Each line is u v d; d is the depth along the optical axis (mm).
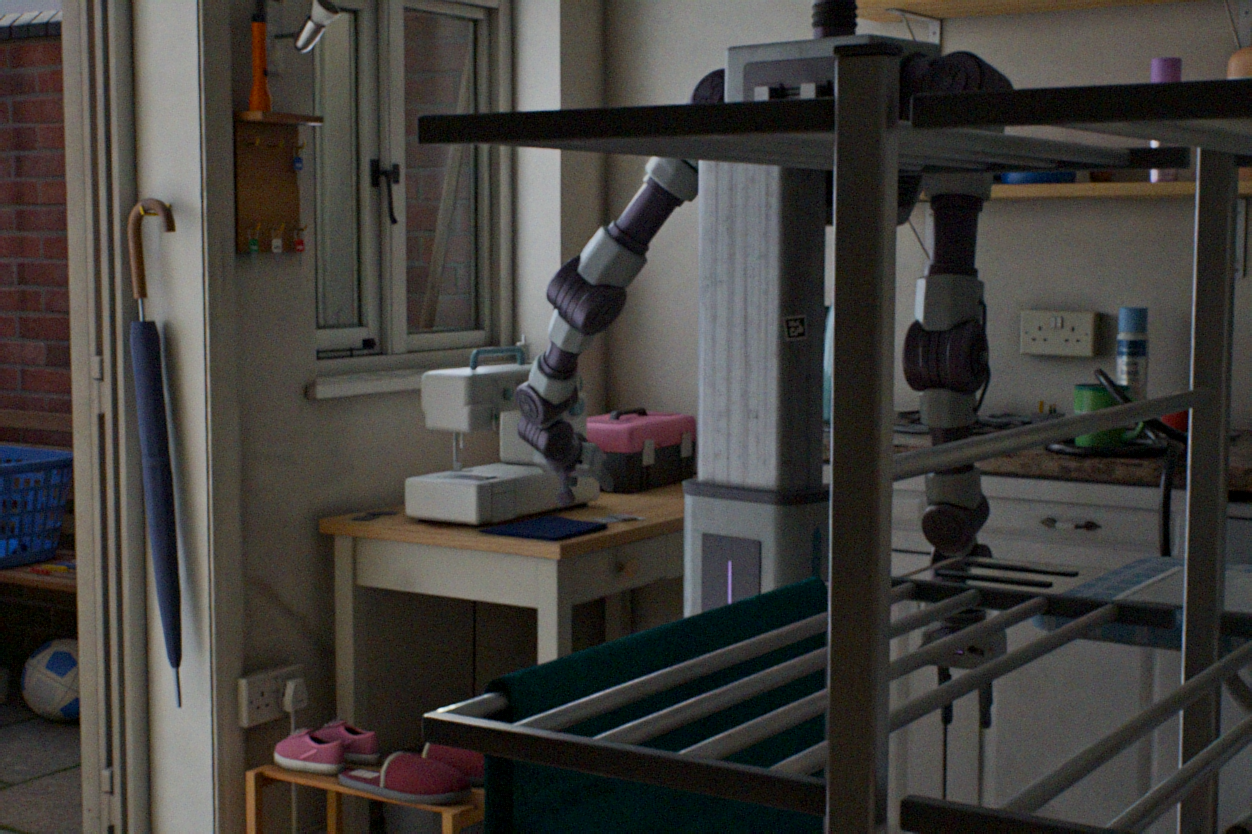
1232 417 3520
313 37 3244
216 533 3256
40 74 5207
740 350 2563
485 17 4072
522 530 3266
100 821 3461
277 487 3393
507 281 4150
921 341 2489
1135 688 3048
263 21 3228
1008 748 3176
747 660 1672
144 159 3261
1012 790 3178
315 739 3284
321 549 3501
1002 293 3744
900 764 3290
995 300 3753
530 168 4119
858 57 1062
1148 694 3041
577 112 1195
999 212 3734
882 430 1076
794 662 1480
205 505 3249
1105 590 1939
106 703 3436
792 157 1567
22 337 5334
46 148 5220
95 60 3340
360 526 3395
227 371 3249
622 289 2893
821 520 2554
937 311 2486
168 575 3243
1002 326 3750
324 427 3489
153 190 3256
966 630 1602
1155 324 3584
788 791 1151
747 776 1167
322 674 3522
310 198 3425
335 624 3545
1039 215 3690
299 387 3427
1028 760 3158
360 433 3575
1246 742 1274
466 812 3046
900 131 1271
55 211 5220
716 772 1178
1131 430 3485
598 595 3349
